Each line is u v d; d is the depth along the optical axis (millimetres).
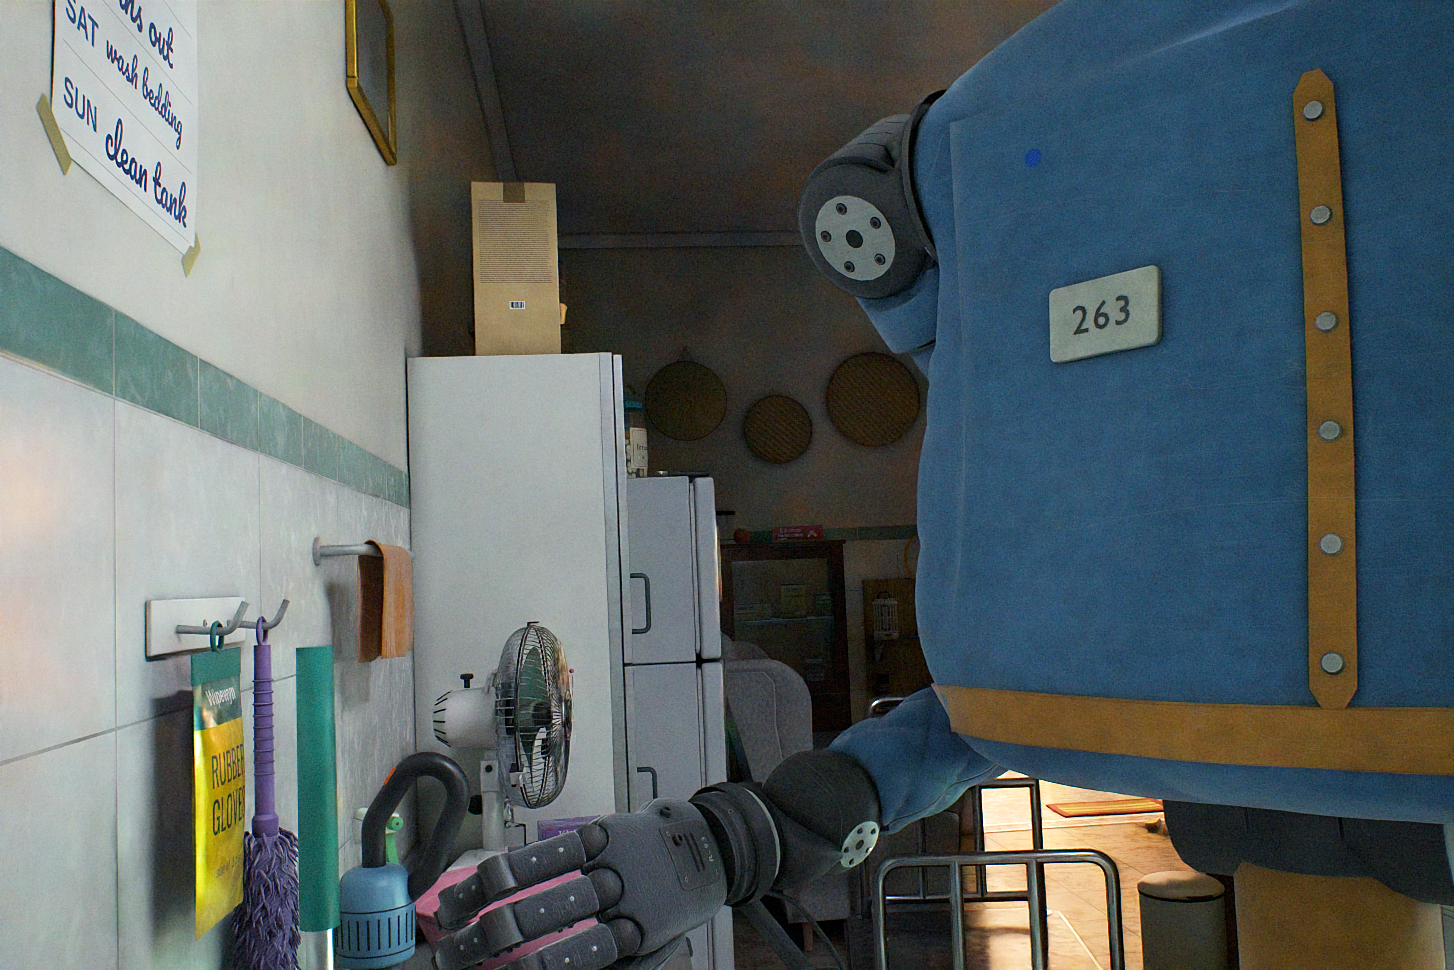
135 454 973
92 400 893
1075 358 638
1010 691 640
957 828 4369
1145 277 610
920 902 3710
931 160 752
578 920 568
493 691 2106
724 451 6215
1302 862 612
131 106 994
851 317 6339
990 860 2773
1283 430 554
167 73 1076
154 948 974
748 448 6229
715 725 3013
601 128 4756
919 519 741
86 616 869
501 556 2392
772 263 6320
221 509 1191
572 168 5201
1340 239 551
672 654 3016
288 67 1533
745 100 4538
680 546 3039
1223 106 595
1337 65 560
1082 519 622
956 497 710
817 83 4409
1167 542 578
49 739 804
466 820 2345
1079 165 650
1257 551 548
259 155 1384
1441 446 517
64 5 868
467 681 2127
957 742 742
